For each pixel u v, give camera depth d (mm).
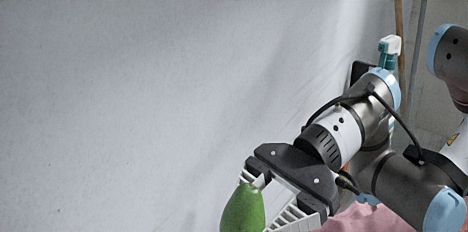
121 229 547
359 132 642
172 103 589
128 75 505
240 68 736
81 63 442
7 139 386
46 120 419
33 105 403
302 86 1011
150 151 568
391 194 667
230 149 760
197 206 700
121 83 498
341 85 1296
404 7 1948
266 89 842
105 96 480
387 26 1707
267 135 889
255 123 828
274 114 899
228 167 767
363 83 677
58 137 435
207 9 618
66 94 433
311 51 1018
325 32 1079
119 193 531
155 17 526
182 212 664
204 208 721
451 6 2034
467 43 735
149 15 516
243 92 762
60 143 439
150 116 554
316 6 990
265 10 775
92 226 501
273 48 834
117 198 529
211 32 638
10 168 394
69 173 456
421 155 675
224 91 704
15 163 398
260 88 818
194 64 616
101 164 495
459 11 2023
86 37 442
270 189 960
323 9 1034
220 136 721
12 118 387
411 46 2163
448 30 768
